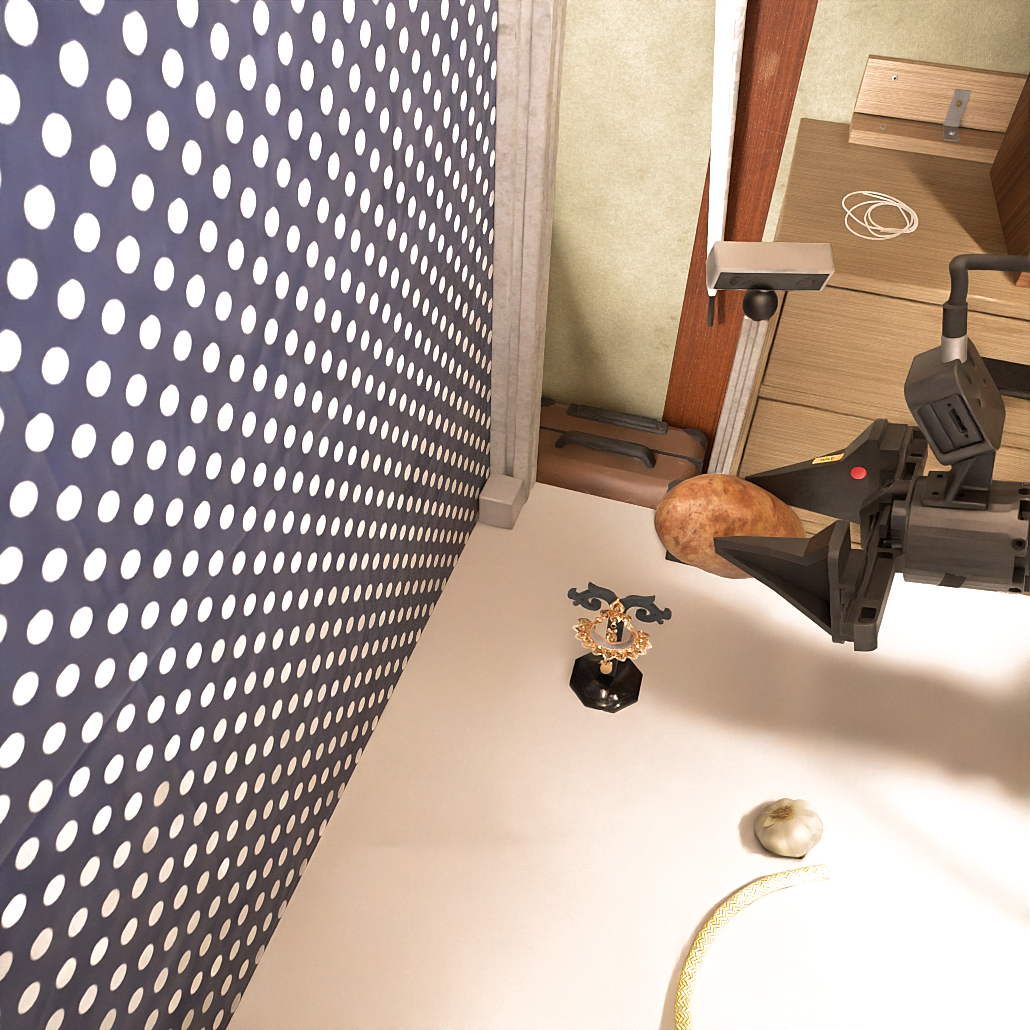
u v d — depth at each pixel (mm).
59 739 352
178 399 376
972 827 707
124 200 317
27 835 347
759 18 1251
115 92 301
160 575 394
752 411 1153
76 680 354
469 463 849
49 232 287
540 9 627
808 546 472
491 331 816
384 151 512
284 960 620
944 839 699
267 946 628
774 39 1263
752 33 1266
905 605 869
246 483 448
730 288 704
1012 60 1201
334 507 562
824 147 1241
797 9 1231
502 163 709
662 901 658
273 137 399
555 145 720
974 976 628
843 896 665
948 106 1242
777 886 660
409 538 725
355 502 594
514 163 711
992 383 445
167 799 445
